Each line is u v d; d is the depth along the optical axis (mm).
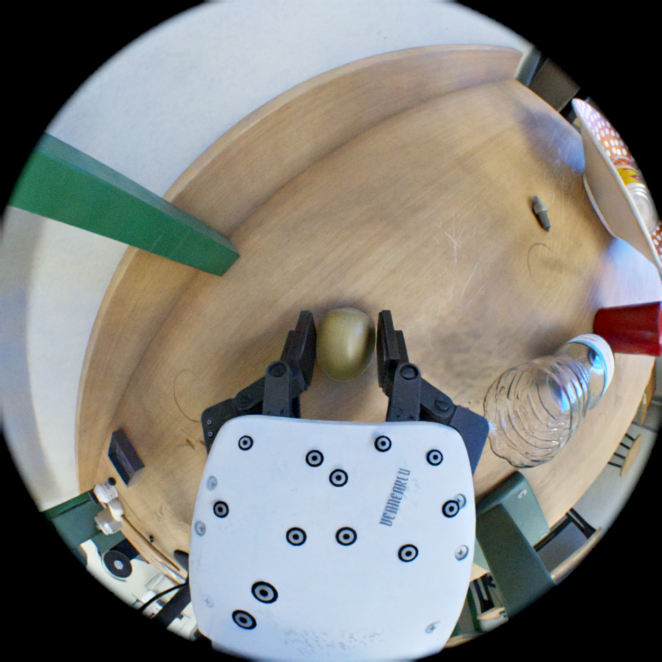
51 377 101
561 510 102
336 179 173
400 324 160
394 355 98
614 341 84
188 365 195
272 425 72
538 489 121
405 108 159
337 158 173
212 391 189
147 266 137
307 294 174
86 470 228
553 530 405
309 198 176
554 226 131
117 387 203
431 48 78
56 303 83
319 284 172
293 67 84
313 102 110
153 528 230
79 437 165
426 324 157
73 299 100
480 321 148
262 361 179
